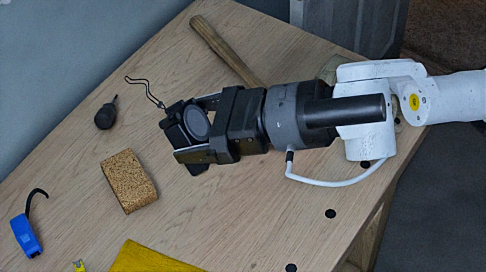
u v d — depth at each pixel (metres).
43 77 1.031
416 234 2.001
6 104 0.973
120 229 0.978
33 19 0.939
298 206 1.014
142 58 1.212
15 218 0.918
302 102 0.747
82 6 1.035
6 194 1.010
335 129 0.758
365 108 0.697
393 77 0.780
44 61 1.014
